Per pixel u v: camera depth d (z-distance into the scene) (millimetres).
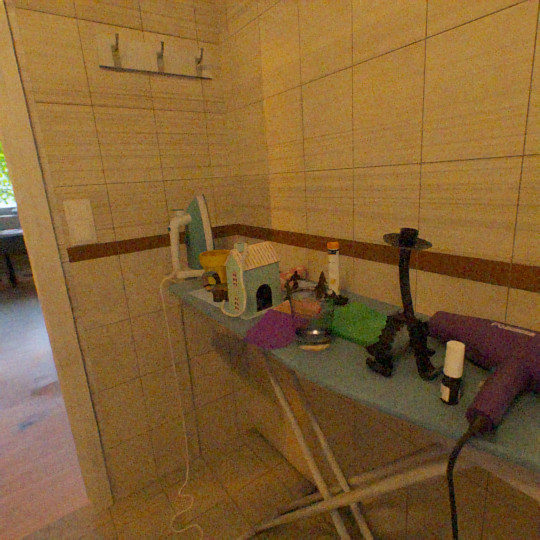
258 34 1154
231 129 1402
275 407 1553
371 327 717
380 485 657
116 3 1132
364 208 938
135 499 1409
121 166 1217
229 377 1635
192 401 1537
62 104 1090
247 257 814
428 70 733
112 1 1125
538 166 612
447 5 680
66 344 1199
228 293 856
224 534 1247
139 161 1249
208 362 1554
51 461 1634
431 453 683
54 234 1127
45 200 1098
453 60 690
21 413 2002
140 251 1301
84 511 1370
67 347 1202
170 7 1229
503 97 634
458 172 723
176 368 1466
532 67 592
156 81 1240
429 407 478
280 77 1108
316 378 569
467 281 751
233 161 1437
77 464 1607
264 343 685
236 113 1351
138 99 1215
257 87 1213
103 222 1212
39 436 1805
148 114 1242
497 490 787
